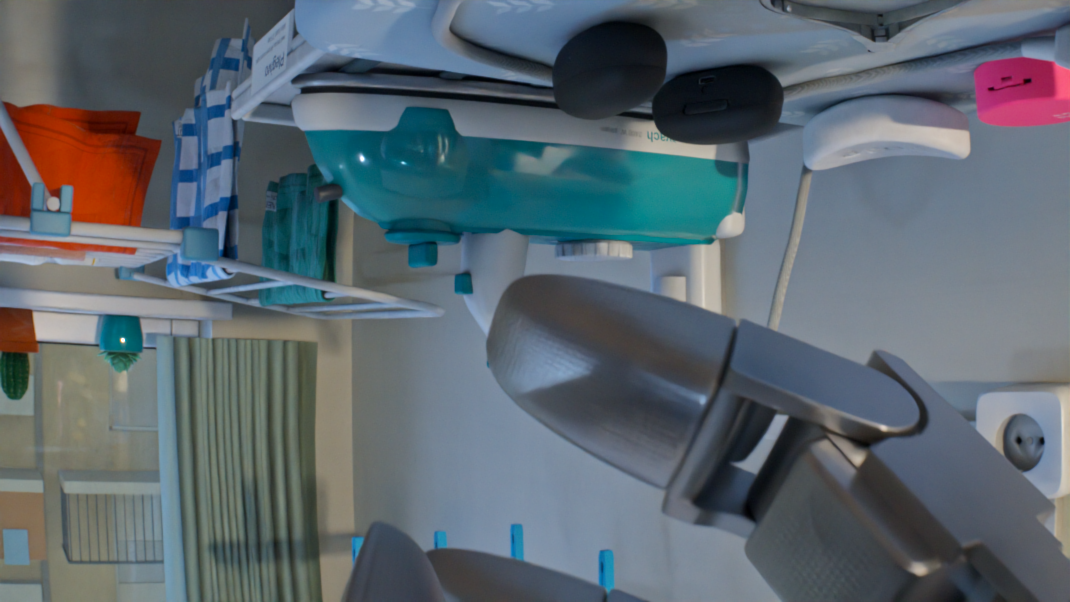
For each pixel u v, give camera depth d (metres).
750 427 0.142
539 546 1.169
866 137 0.527
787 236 0.889
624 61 0.392
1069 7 0.384
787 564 0.121
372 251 1.676
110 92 1.543
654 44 0.395
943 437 0.127
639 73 0.392
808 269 0.863
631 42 0.393
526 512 1.200
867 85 0.513
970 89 0.521
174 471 1.443
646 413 0.129
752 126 0.462
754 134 0.469
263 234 1.438
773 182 0.910
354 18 0.396
